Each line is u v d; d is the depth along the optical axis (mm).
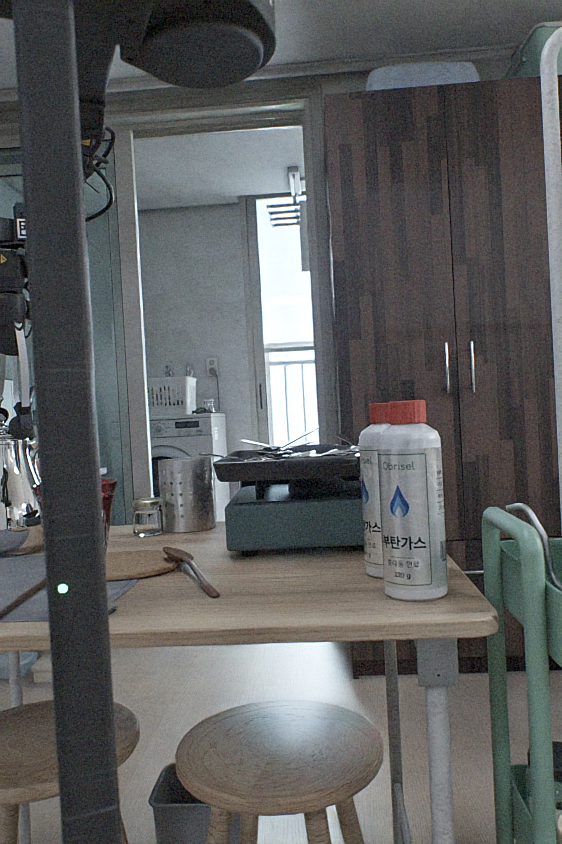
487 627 650
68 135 449
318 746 974
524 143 2272
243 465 938
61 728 448
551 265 1091
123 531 1292
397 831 1288
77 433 451
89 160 818
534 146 2270
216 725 1058
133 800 1680
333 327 2726
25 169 442
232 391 4530
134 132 3075
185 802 1329
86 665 453
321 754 950
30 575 940
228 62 577
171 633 666
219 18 525
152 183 4041
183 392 3981
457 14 2464
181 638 666
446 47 2687
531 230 2277
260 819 1573
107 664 458
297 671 2471
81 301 452
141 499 1243
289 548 976
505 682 836
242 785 881
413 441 712
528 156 2272
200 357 4539
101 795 456
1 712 1149
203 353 4537
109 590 833
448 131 2288
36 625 703
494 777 844
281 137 3473
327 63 2743
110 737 459
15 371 1105
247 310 4513
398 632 652
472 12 2457
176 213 4528
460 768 1748
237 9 520
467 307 2297
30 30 441
